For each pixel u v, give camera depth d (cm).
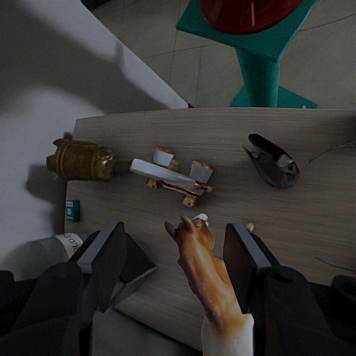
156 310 29.6
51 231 43.9
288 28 27.6
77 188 39.0
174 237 12.4
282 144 22.7
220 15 31.5
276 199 22.8
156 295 29.7
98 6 166.2
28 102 35.8
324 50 85.6
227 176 25.7
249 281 5.9
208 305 11.8
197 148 27.7
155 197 30.4
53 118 41.3
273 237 22.7
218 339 13.2
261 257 6.2
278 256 22.2
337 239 19.4
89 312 5.4
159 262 29.6
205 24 34.2
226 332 12.9
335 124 19.9
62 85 41.9
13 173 35.0
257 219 23.7
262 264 5.8
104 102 54.8
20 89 34.1
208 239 12.9
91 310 5.5
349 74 81.0
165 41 128.8
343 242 19.1
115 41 54.0
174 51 125.1
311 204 20.9
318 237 20.3
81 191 38.4
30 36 34.6
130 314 31.9
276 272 5.3
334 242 19.5
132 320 32.4
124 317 32.9
